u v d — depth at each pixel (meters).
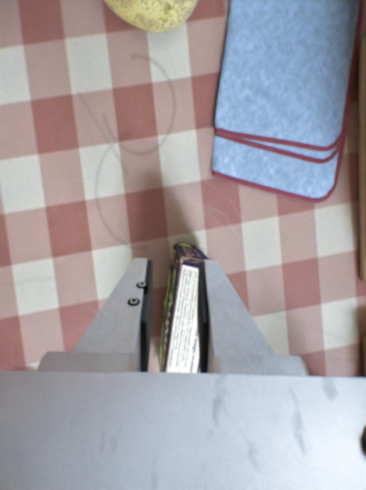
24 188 0.366
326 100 0.379
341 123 0.382
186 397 0.080
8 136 0.360
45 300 0.376
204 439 0.073
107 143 0.369
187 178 0.378
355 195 0.394
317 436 0.074
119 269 0.380
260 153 0.380
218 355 0.104
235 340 0.116
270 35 0.369
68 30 0.357
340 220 0.395
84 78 0.362
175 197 0.379
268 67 0.371
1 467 0.067
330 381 0.084
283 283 0.396
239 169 0.379
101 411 0.077
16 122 0.360
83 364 0.100
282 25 0.369
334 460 0.070
